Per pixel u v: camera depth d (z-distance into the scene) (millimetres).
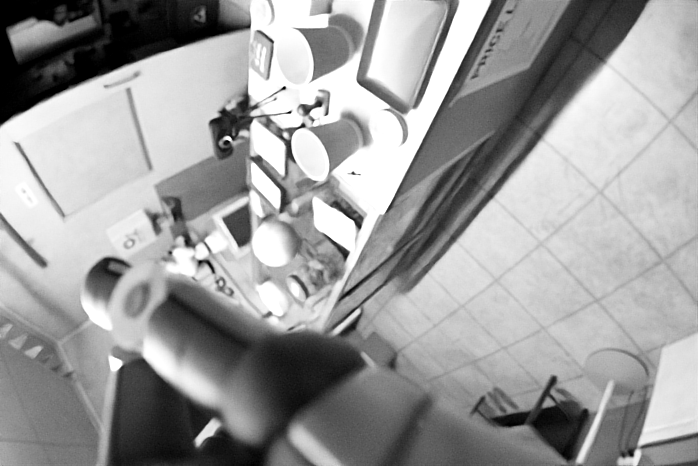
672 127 814
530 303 1689
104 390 2578
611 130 993
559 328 1614
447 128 654
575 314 1496
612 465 1185
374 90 547
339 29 523
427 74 474
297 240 1059
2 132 1189
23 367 1768
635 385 1332
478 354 2251
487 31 437
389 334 3062
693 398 748
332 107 665
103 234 2367
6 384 1416
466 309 2106
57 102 1371
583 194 1199
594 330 1445
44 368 2111
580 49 926
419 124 538
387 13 454
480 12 364
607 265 1252
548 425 1985
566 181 1230
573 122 1089
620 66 854
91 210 2067
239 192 3459
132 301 54
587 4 746
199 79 2038
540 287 1590
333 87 631
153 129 2047
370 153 660
